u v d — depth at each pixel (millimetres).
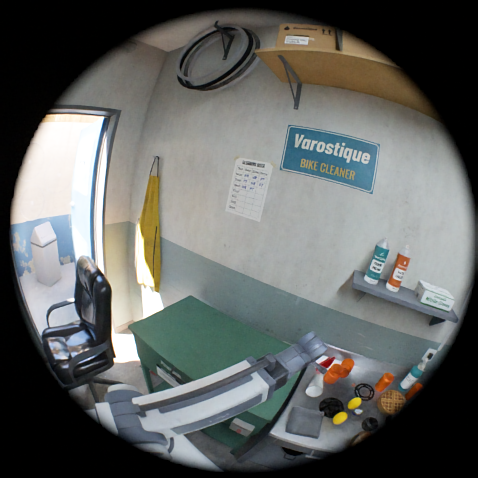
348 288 912
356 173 810
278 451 808
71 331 1045
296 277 1037
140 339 881
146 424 226
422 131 585
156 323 1010
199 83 1118
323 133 844
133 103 1259
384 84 521
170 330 990
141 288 1754
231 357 905
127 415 227
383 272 815
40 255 1786
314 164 897
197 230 1297
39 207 1933
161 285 1581
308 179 929
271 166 1003
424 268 699
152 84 1304
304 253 998
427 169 622
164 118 1311
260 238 1100
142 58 1059
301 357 407
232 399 304
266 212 1060
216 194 1187
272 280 1104
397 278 680
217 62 1023
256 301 1173
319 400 694
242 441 745
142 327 947
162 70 1270
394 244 773
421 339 709
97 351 867
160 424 233
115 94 1076
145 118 1421
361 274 828
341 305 939
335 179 864
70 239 2621
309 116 859
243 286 1198
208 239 1266
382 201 775
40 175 1789
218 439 880
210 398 304
